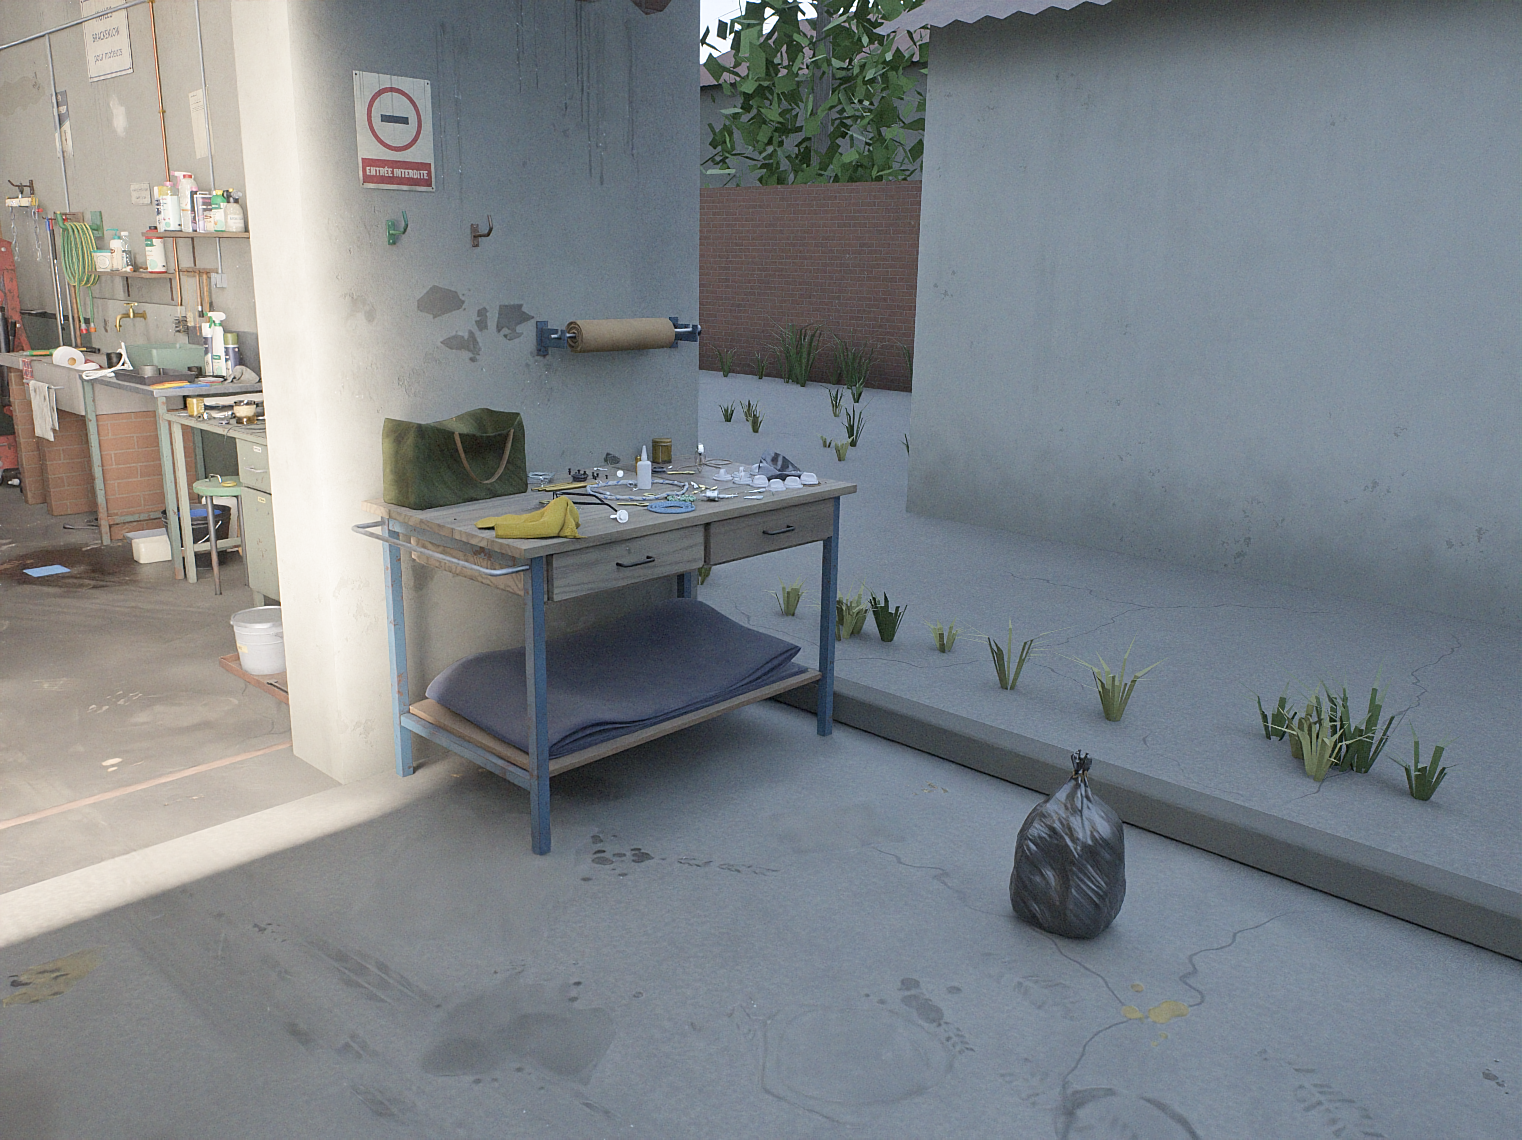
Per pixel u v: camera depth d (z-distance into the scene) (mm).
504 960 2534
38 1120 2046
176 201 5738
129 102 6185
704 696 3429
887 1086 2169
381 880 2846
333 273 3060
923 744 3628
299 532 3278
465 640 3562
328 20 2933
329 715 3341
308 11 2894
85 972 2465
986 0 6372
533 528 2816
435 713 3326
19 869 2866
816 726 3831
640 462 3426
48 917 2664
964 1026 2343
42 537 6116
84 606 4962
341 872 2880
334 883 2829
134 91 6119
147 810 3178
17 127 7411
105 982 2433
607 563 2936
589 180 3586
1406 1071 2235
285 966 2498
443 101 3194
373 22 3016
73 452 6602
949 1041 2297
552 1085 2156
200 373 5695
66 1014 2330
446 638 3512
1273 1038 2324
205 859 2929
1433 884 2696
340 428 3151
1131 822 3183
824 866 2950
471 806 3235
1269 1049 2291
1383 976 2534
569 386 3671
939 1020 2360
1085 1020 2368
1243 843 2977
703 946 2598
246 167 3134
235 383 5490
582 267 3625
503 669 3340
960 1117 2094
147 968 2483
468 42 3216
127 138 6280
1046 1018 2372
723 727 3809
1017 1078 2197
